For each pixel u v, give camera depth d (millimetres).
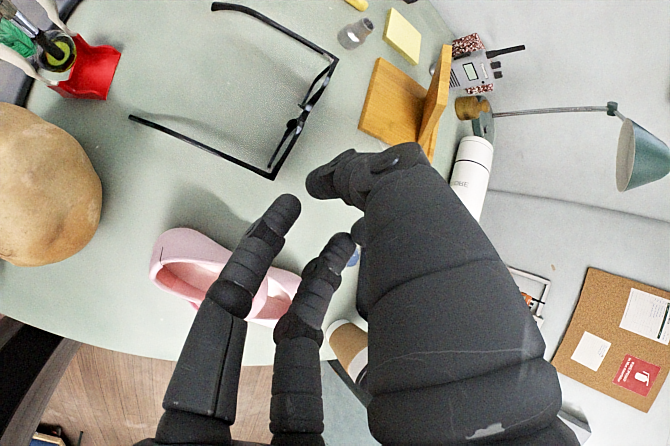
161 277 108
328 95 202
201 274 153
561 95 295
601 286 448
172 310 159
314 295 92
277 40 156
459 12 269
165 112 124
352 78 212
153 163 130
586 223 578
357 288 290
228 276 69
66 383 375
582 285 536
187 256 110
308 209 221
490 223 1043
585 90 229
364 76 220
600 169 378
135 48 89
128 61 90
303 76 182
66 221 63
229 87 148
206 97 140
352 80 213
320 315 89
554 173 588
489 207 1071
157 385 725
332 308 272
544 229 767
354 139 233
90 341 105
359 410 826
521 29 222
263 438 1257
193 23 109
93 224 87
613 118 215
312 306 89
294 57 171
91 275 108
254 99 164
